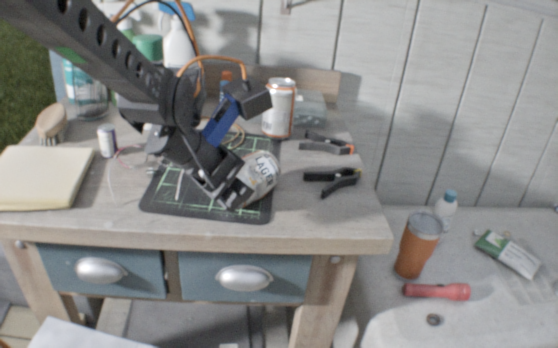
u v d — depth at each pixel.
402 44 1.015
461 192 1.314
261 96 0.533
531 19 0.974
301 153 0.825
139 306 1.187
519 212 1.234
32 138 0.791
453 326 0.838
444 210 0.998
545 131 1.189
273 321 1.213
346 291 0.771
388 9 0.960
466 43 1.016
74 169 0.680
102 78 0.314
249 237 0.607
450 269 0.993
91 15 0.238
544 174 1.293
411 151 1.209
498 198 1.342
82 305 1.329
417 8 0.969
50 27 0.204
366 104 1.112
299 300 0.753
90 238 0.593
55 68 0.974
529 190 1.331
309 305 0.789
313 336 0.855
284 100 0.805
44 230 0.580
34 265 0.693
